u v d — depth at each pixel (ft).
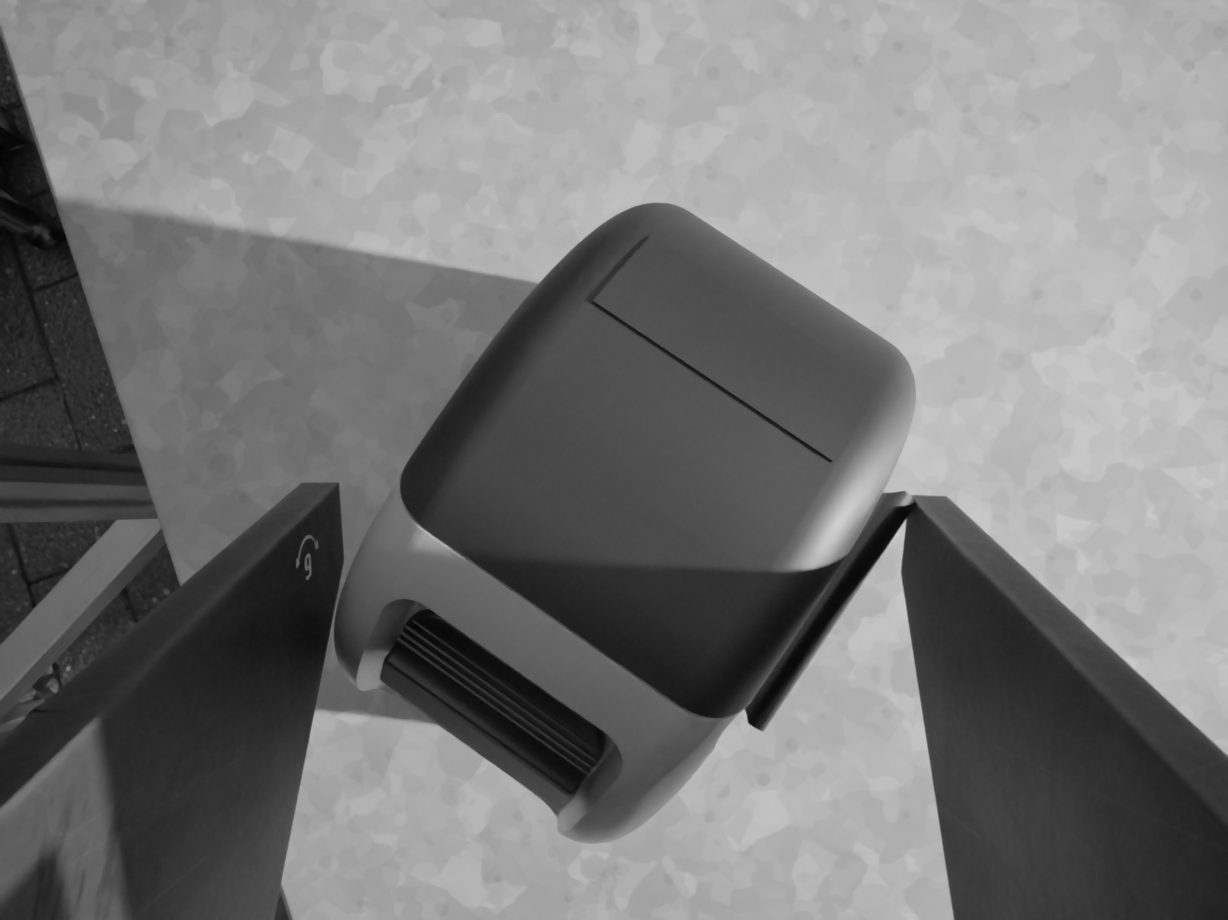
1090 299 0.517
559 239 0.534
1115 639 0.508
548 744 0.315
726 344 0.303
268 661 0.297
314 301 0.541
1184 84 0.519
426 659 0.319
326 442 0.536
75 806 0.193
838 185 0.527
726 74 0.533
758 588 0.283
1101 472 0.512
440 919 0.521
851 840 0.510
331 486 0.362
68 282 3.296
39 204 3.316
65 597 2.775
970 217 0.522
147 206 0.549
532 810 0.521
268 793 0.299
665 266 0.314
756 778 0.515
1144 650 0.507
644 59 0.536
